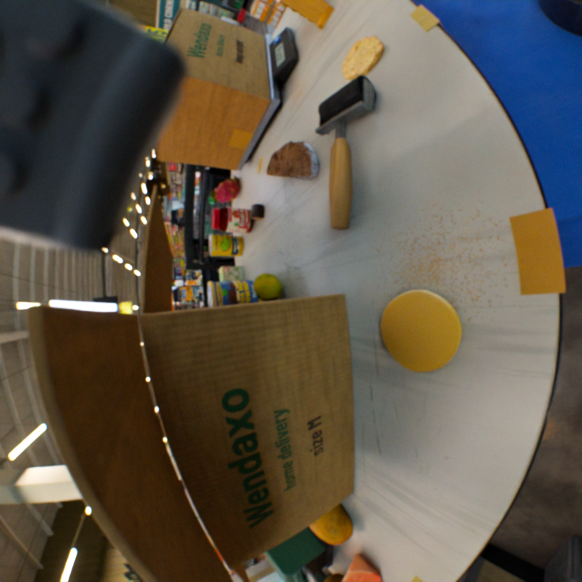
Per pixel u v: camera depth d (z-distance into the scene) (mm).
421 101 107
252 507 144
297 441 181
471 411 107
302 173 265
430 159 120
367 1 90
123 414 50
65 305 1243
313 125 242
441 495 112
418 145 125
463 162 98
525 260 75
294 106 275
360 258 209
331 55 172
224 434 145
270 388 173
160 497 52
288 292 366
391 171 156
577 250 250
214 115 292
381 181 168
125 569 1378
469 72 64
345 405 222
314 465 190
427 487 127
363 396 217
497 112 63
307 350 199
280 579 220
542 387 63
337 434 212
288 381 183
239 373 159
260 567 1937
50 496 1096
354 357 229
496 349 95
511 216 79
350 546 218
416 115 116
